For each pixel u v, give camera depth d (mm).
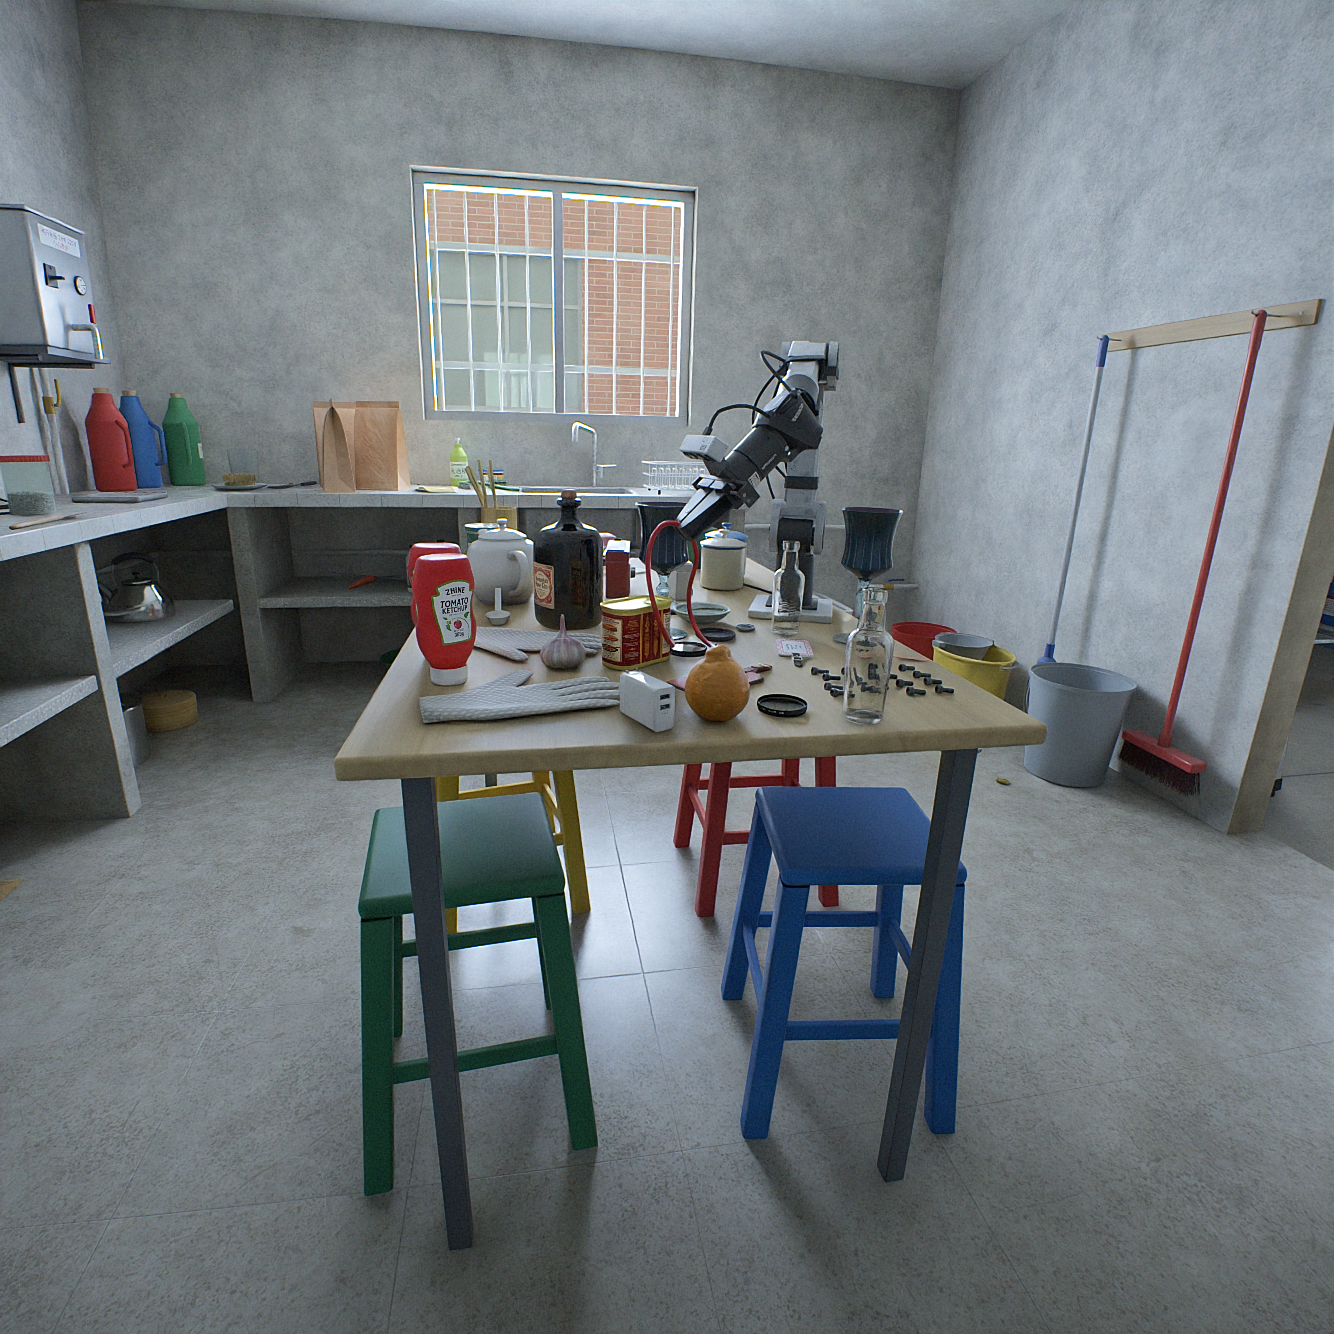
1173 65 2114
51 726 1892
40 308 2008
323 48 2752
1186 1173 1063
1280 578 1880
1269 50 1823
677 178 3102
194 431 2945
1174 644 2218
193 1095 1157
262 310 2976
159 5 2616
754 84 3046
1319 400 1761
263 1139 1089
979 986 1453
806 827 1138
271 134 2805
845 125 3152
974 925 1643
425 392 3243
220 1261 917
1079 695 2231
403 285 3041
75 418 2617
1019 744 806
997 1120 1155
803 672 972
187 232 2850
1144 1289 907
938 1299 899
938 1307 890
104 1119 1106
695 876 1811
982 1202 1023
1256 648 1952
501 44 2851
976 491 3215
